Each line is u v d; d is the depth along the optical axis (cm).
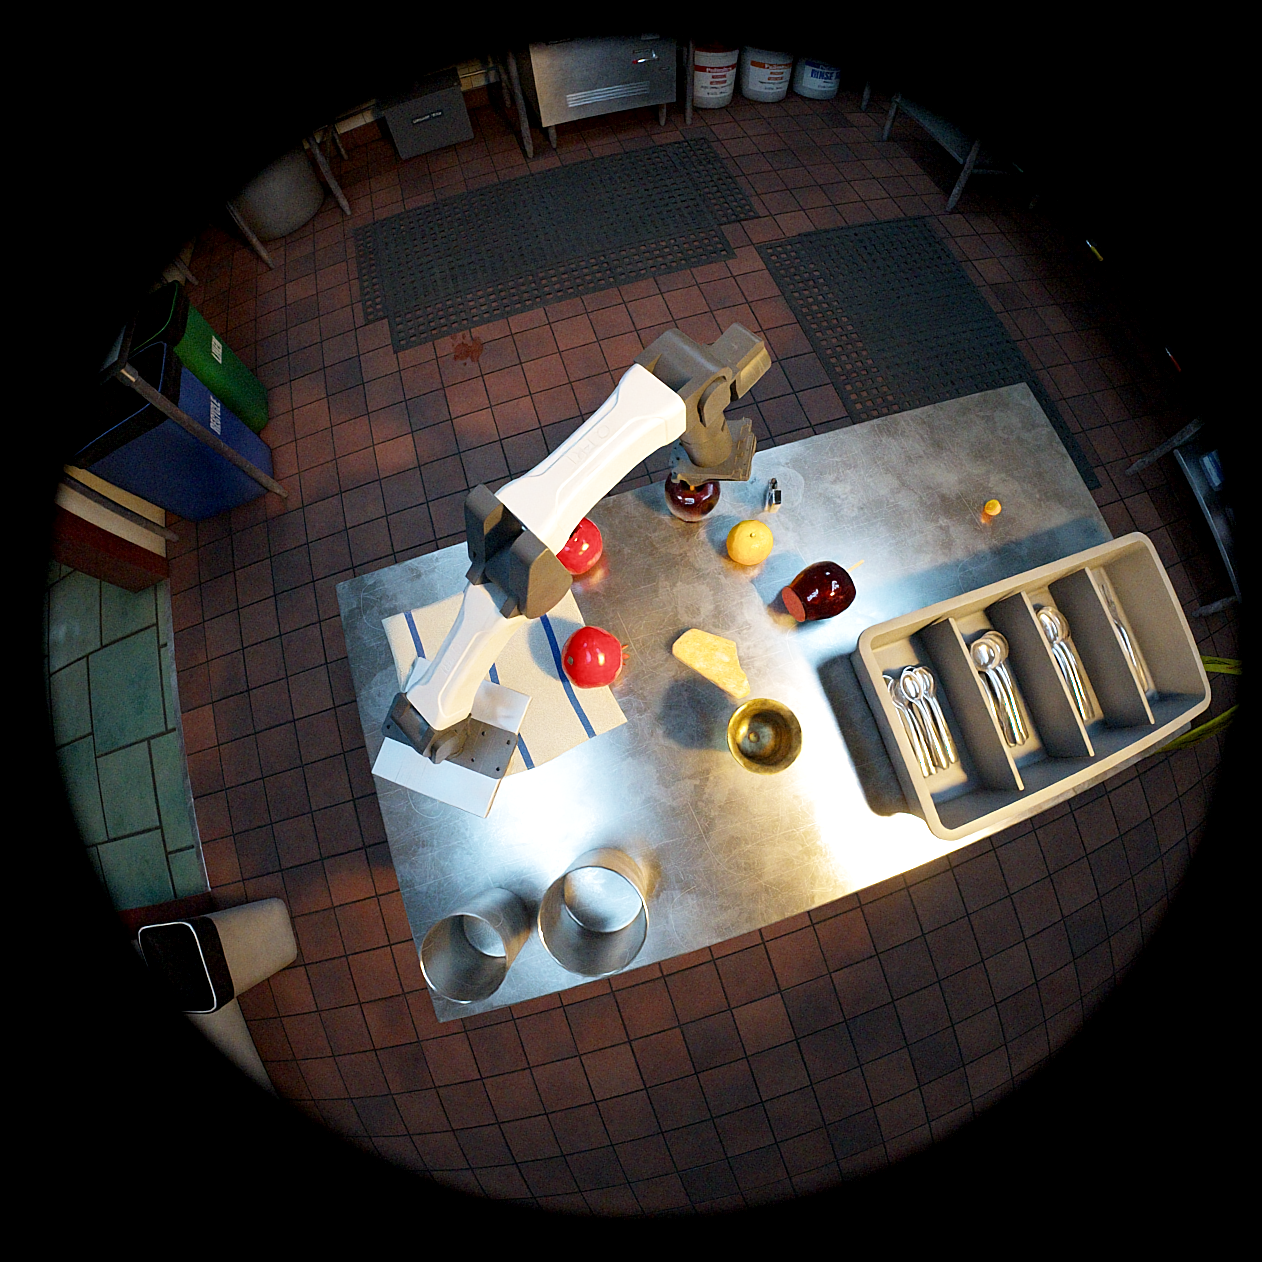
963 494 84.1
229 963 121.0
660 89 209.0
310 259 217.9
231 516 187.0
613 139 230.5
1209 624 167.3
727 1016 144.9
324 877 156.4
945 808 70.2
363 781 163.3
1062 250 211.3
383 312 206.5
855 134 230.5
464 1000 56.5
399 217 221.0
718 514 84.2
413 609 81.7
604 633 72.9
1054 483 84.3
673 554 82.8
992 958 145.5
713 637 78.1
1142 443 185.3
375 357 201.6
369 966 149.9
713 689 77.7
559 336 200.7
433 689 59.2
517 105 200.5
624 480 185.3
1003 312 201.1
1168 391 191.9
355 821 160.4
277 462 191.7
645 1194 131.3
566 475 45.1
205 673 172.9
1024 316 200.2
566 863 72.6
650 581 81.9
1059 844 152.6
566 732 76.7
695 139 228.5
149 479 154.4
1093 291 205.4
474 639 54.8
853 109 237.3
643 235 212.2
